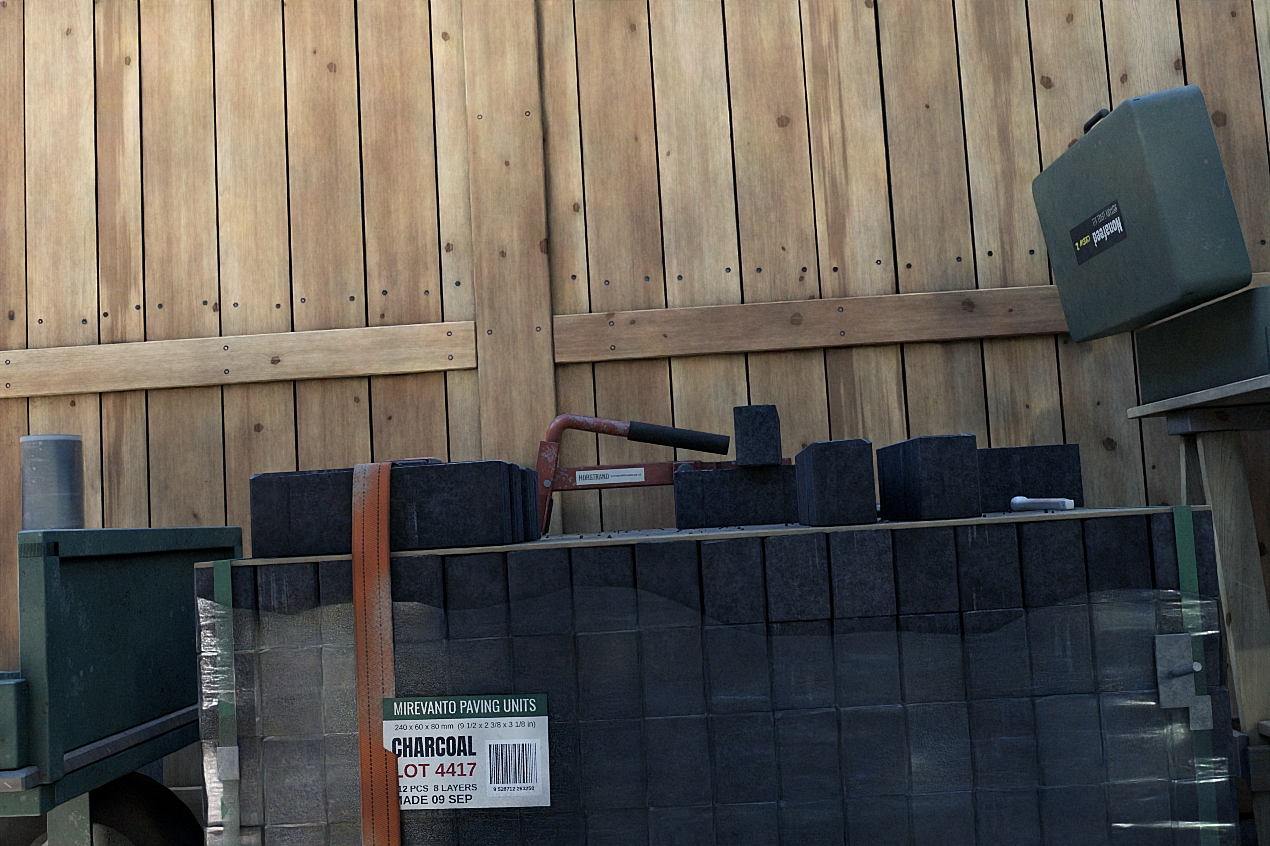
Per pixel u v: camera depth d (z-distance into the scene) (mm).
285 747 1095
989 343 2190
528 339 2202
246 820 1091
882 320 2183
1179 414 1923
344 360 2212
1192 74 2213
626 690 1089
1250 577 1838
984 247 2203
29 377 2231
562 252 2230
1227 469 1877
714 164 2232
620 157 2239
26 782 1131
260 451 2222
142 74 2285
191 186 2265
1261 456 2157
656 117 2243
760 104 2238
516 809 1084
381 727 1083
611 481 1938
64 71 2291
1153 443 2166
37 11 2302
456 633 1100
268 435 2223
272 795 1093
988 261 2201
